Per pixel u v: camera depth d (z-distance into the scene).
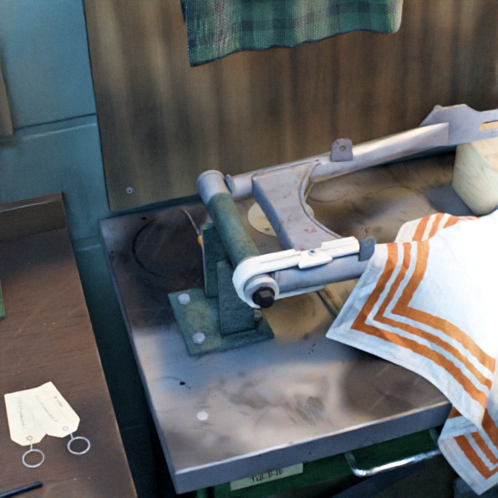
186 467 0.985
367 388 1.065
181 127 1.254
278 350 1.117
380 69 1.287
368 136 1.353
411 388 1.063
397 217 1.309
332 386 1.070
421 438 1.130
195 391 1.070
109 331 1.462
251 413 1.042
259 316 1.144
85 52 1.165
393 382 1.071
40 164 1.245
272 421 1.032
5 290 1.197
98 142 1.251
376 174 1.390
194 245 1.273
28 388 1.064
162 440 1.027
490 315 1.018
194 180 1.312
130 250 1.268
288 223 1.076
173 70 1.197
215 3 1.006
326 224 1.301
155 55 1.177
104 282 1.400
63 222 1.287
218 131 1.274
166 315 1.169
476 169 1.269
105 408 1.039
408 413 1.035
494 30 1.300
